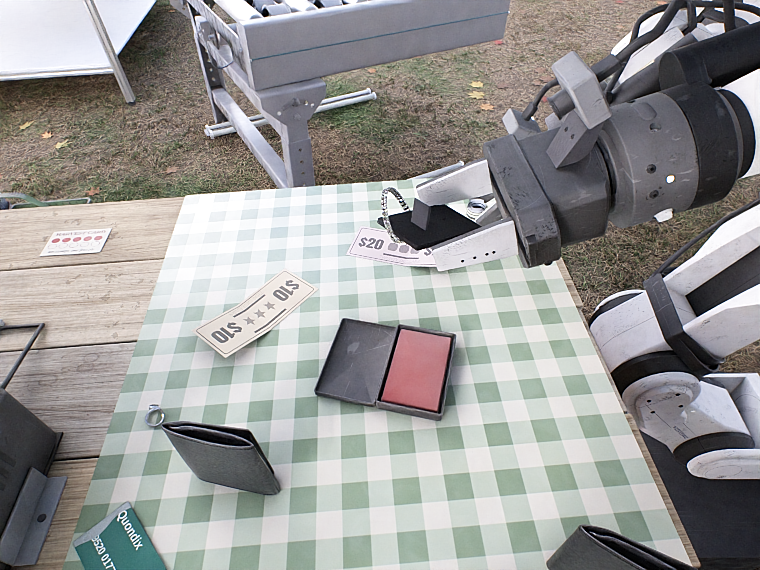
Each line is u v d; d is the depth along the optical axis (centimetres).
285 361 57.8
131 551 44.2
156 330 61.7
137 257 71.1
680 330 70.1
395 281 66.0
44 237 74.9
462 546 43.7
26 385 56.8
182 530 45.4
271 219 75.9
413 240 35.2
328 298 64.4
